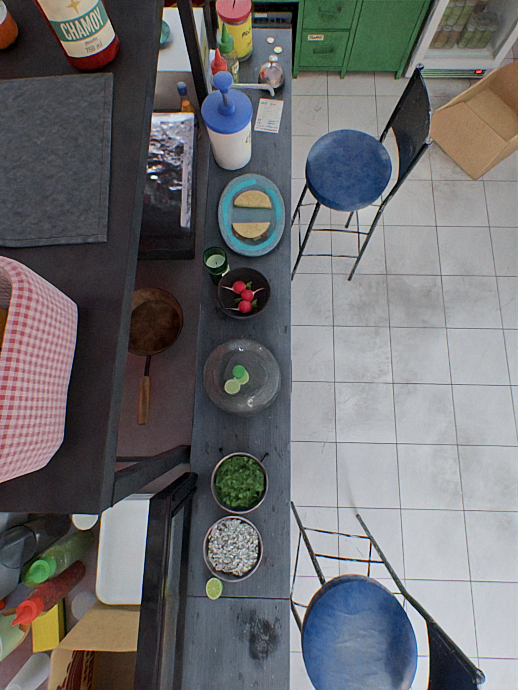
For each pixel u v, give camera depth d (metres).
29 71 0.512
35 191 0.463
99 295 0.435
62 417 0.379
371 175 1.266
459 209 2.053
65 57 0.517
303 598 1.626
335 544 1.674
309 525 1.694
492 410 1.801
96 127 0.484
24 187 0.464
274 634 0.711
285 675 0.696
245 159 0.927
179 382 0.891
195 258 0.965
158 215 0.821
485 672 1.555
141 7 0.536
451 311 1.919
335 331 1.902
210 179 0.944
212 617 0.720
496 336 1.886
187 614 0.721
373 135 2.171
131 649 0.595
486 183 2.089
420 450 1.763
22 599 0.789
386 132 1.293
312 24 1.946
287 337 0.846
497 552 1.658
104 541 0.739
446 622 1.598
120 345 0.429
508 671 1.555
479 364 1.854
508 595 1.619
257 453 0.789
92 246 0.450
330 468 1.749
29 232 0.450
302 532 1.391
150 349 0.907
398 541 1.674
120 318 0.429
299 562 1.659
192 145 0.869
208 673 0.699
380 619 0.963
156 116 0.889
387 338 1.890
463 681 0.769
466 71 2.180
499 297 1.933
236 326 0.854
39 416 0.334
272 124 0.979
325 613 0.970
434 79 2.258
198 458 0.788
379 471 1.743
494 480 1.728
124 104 0.497
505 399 1.813
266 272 0.884
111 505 0.411
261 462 0.747
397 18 1.906
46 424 0.347
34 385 0.328
